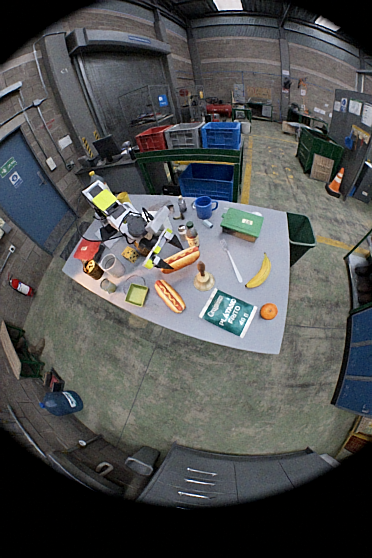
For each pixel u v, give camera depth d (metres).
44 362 0.889
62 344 1.066
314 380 0.647
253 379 0.811
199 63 3.429
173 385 0.862
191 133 1.031
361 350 0.477
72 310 1.309
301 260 1.304
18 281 1.131
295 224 1.100
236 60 2.970
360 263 1.015
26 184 1.170
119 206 0.449
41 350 0.961
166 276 0.620
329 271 1.169
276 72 2.867
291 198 1.816
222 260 0.626
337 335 0.806
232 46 2.292
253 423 0.553
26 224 1.332
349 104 0.740
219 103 4.901
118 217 0.442
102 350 1.055
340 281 1.077
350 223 1.430
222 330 0.472
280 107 4.349
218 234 0.704
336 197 1.747
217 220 0.753
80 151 1.799
